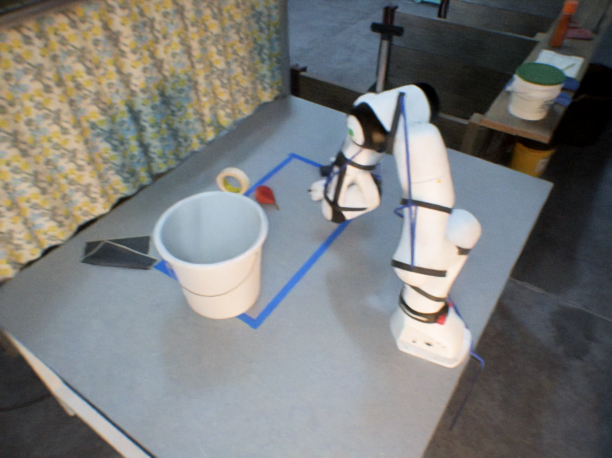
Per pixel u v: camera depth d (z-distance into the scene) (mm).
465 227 1098
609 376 2038
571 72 2471
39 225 1520
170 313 1385
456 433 1862
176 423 1147
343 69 4213
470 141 2224
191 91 1822
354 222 1668
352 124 1017
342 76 4113
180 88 1782
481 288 1450
